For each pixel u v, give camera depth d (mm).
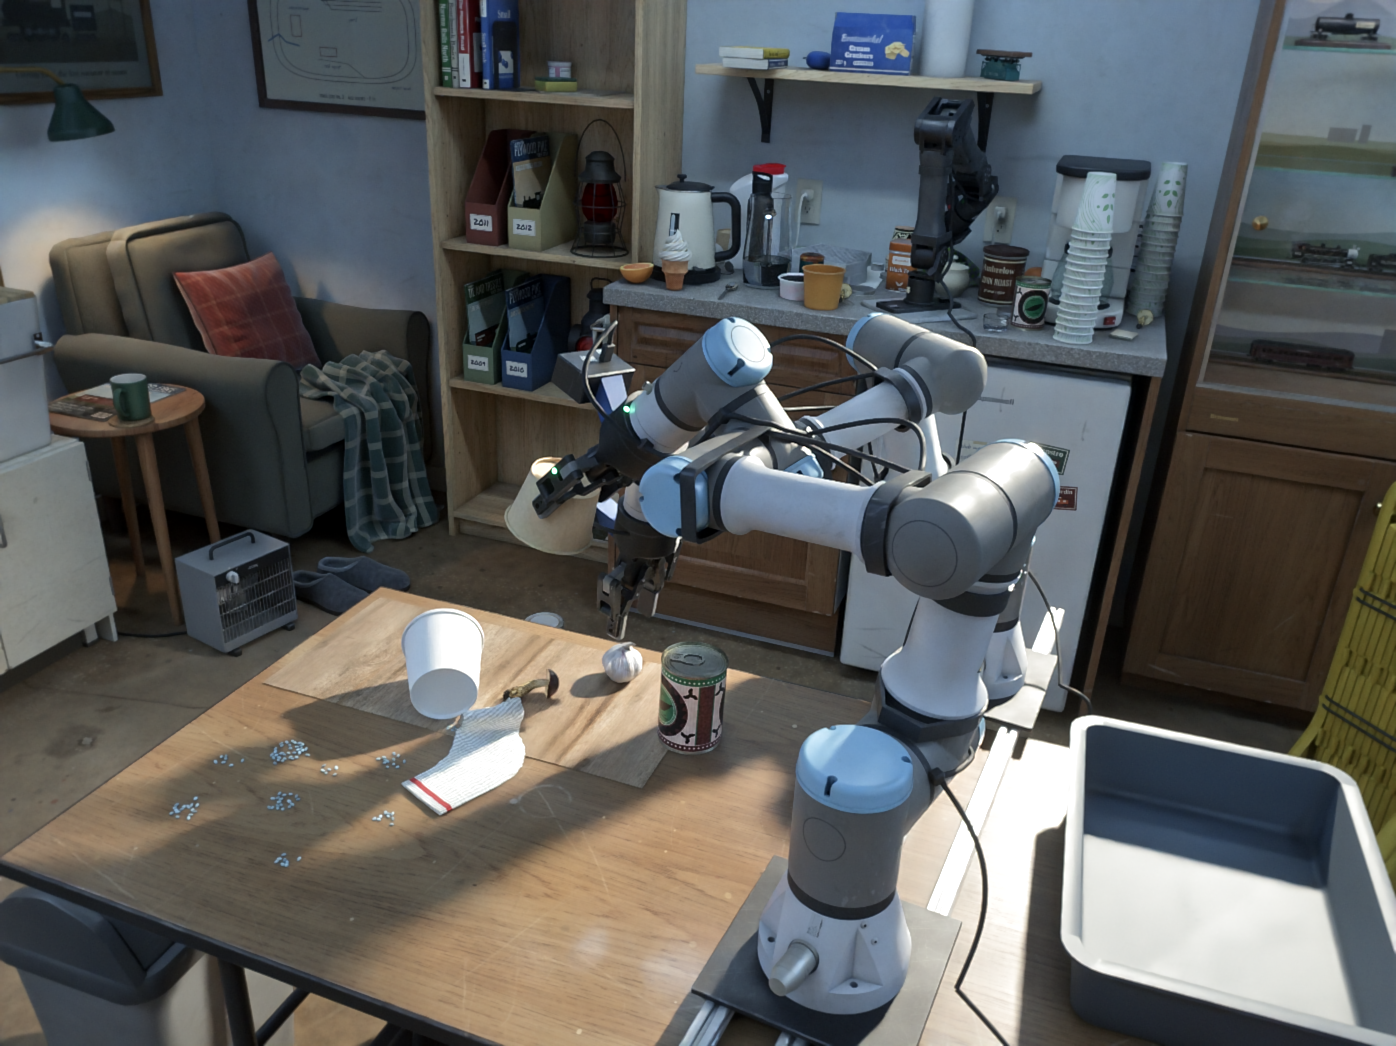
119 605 2949
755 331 970
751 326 970
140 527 3387
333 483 3216
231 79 3435
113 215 3259
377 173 3376
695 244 2625
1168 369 2779
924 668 902
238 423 2946
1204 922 1024
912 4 2676
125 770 1167
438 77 2916
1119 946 992
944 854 1100
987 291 2559
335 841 1081
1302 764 1127
